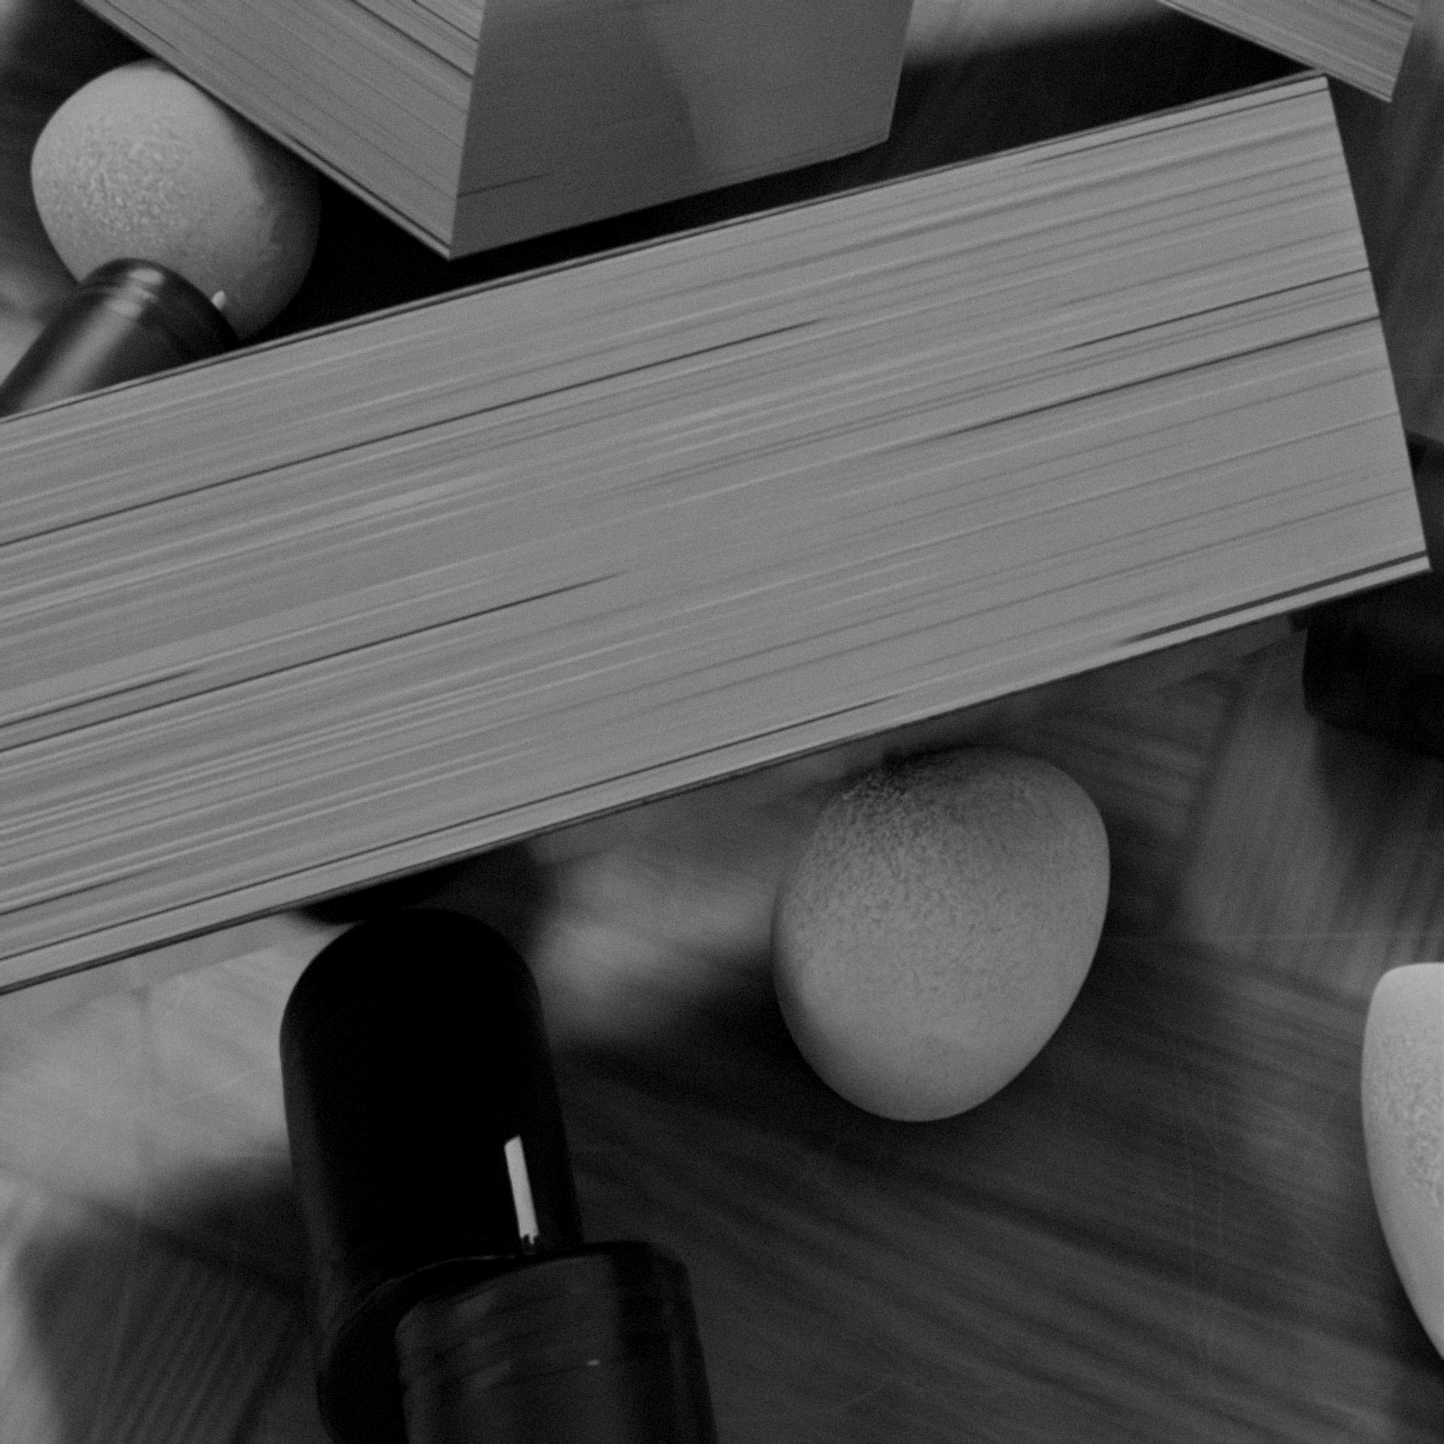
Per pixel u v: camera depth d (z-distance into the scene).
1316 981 0.451
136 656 0.339
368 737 0.342
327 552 0.343
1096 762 0.477
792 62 0.535
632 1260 0.368
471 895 0.467
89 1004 0.459
